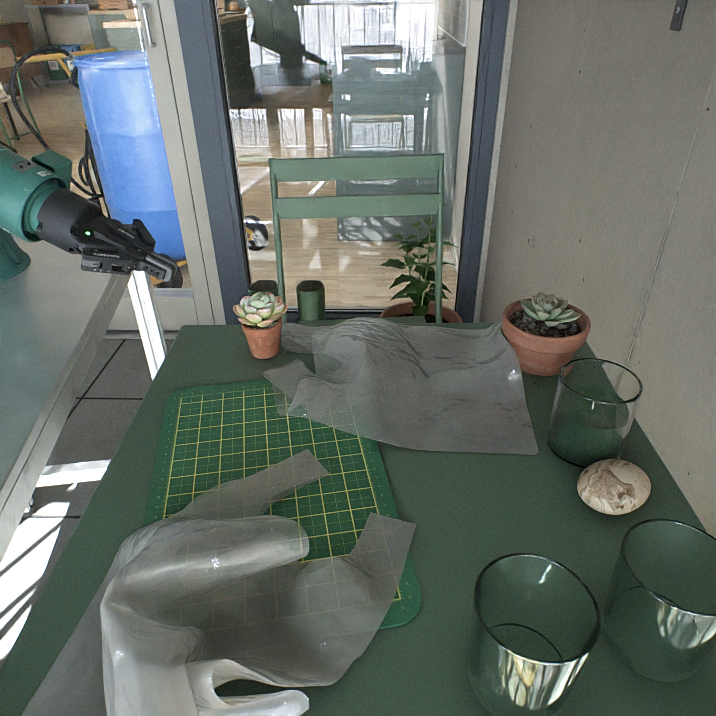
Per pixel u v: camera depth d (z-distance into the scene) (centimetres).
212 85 171.8
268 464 60.3
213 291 210.8
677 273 70.1
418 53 253.2
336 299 246.7
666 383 72.4
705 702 40.3
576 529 53.1
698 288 65.4
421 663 42.8
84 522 54.5
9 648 117.4
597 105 96.8
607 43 92.8
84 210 72.9
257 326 76.2
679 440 69.2
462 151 260.5
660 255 74.4
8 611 124.4
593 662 42.7
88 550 51.7
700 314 64.9
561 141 116.1
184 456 61.5
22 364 71.7
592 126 99.0
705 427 63.7
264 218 334.2
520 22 152.2
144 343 123.8
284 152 467.0
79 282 91.6
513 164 158.6
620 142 87.3
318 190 378.9
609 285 90.9
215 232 197.5
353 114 268.3
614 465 55.0
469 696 40.8
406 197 129.6
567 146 112.3
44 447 64.0
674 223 70.9
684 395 68.1
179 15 162.0
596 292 96.4
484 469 59.8
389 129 271.4
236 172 189.7
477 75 170.3
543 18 130.3
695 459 65.6
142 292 117.4
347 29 359.2
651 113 77.3
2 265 92.5
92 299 86.5
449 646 43.9
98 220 76.3
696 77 66.3
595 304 96.7
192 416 67.2
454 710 40.0
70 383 73.0
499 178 177.4
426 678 41.9
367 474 58.9
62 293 88.3
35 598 127.0
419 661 42.9
